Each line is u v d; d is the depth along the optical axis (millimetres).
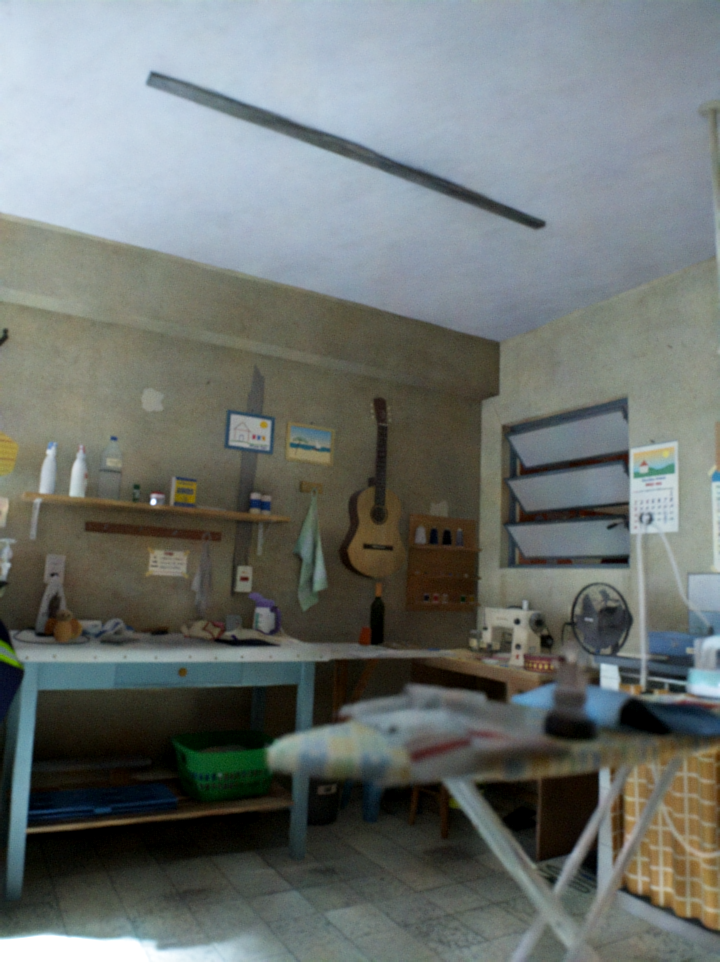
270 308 3410
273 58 1916
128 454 3153
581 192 2510
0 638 2104
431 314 3752
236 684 2686
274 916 2234
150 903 2269
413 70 1938
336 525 3642
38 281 2882
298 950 2028
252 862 2670
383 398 3875
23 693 2301
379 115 2145
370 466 3785
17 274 2844
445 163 2385
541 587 3615
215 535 3293
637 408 3210
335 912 2285
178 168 2483
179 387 3306
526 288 3366
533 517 4333
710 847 2086
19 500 2905
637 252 2933
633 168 2345
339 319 3599
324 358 3567
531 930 1209
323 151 2355
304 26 1793
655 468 3076
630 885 2329
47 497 2776
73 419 3050
